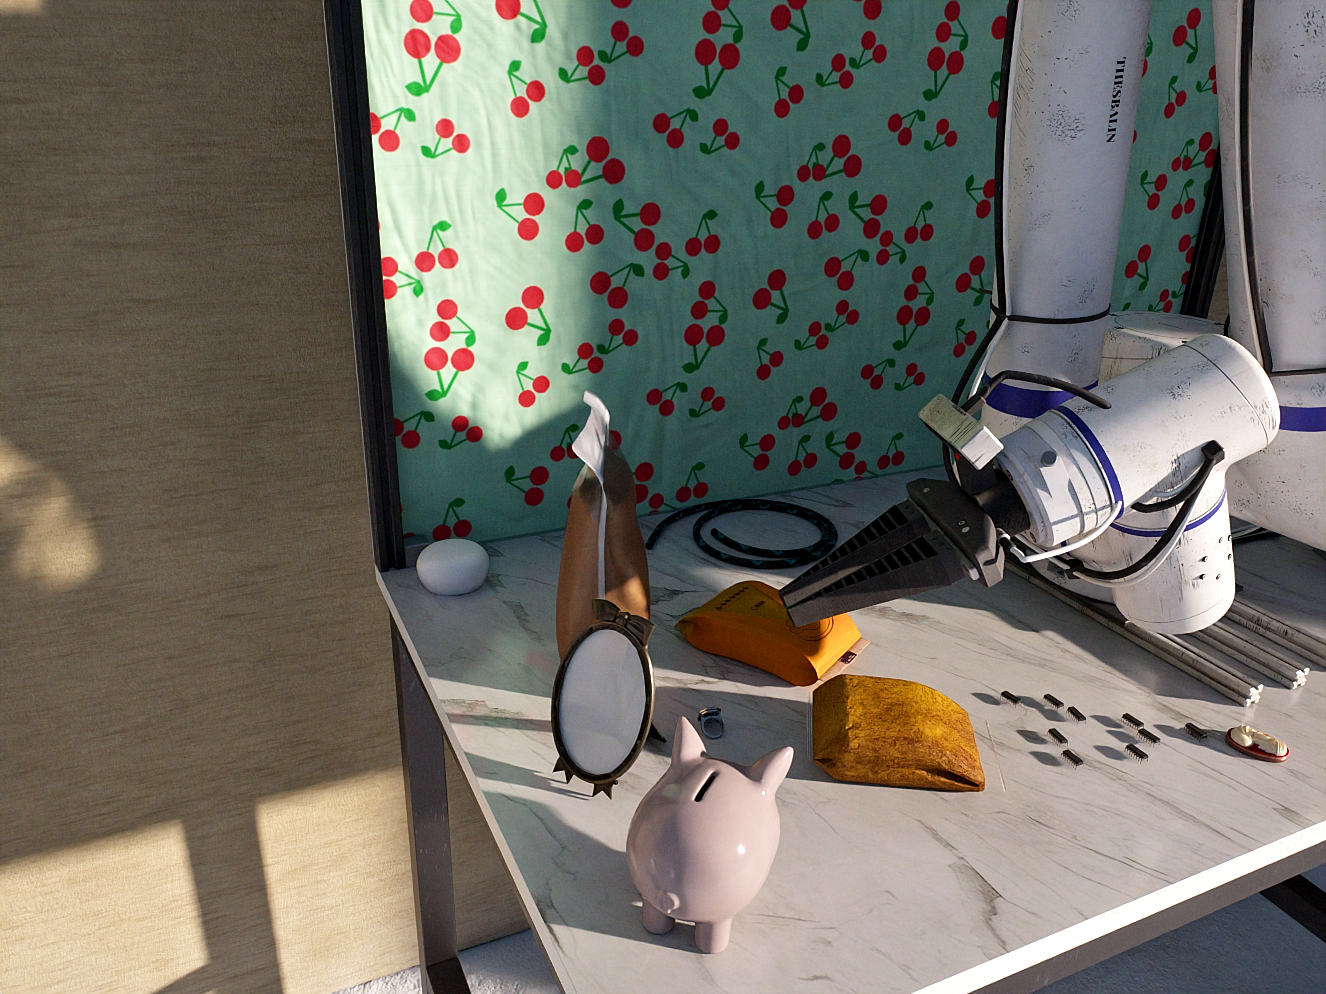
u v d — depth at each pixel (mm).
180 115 1110
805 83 1231
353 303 1092
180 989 1518
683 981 688
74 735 1311
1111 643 1102
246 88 1127
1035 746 933
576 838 809
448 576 1139
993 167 1393
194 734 1379
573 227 1175
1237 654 1076
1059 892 771
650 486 1349
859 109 1274
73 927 1409
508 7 1059
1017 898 764
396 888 1617
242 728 1406
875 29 1243
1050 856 806
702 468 1373
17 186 1072
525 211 1144
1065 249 856
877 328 1411
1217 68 781
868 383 1439
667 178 1201
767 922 736
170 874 1441
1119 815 852
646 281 1238
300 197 1190
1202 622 891
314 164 1183
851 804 854
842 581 816
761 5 1172
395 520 1182
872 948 718
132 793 1373
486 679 1006
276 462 1291
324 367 1273
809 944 719
